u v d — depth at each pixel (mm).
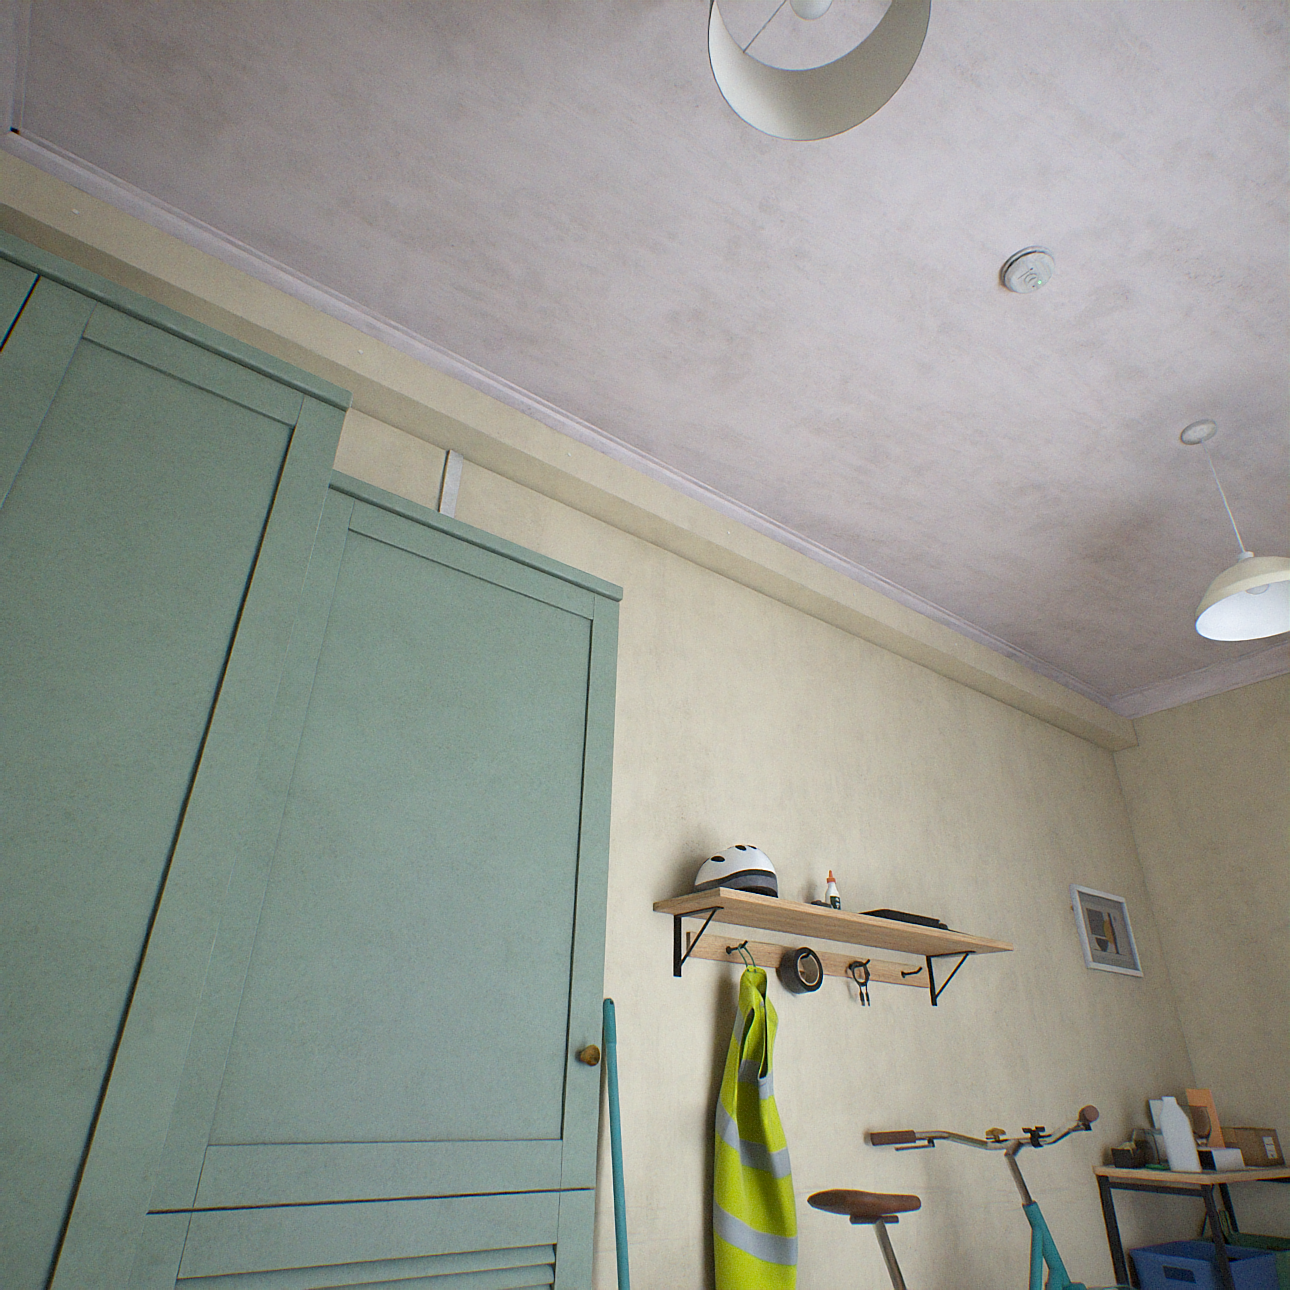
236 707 1130
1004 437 2518
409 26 1570
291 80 1659
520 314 2151
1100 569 3136
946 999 2694
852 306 2110
